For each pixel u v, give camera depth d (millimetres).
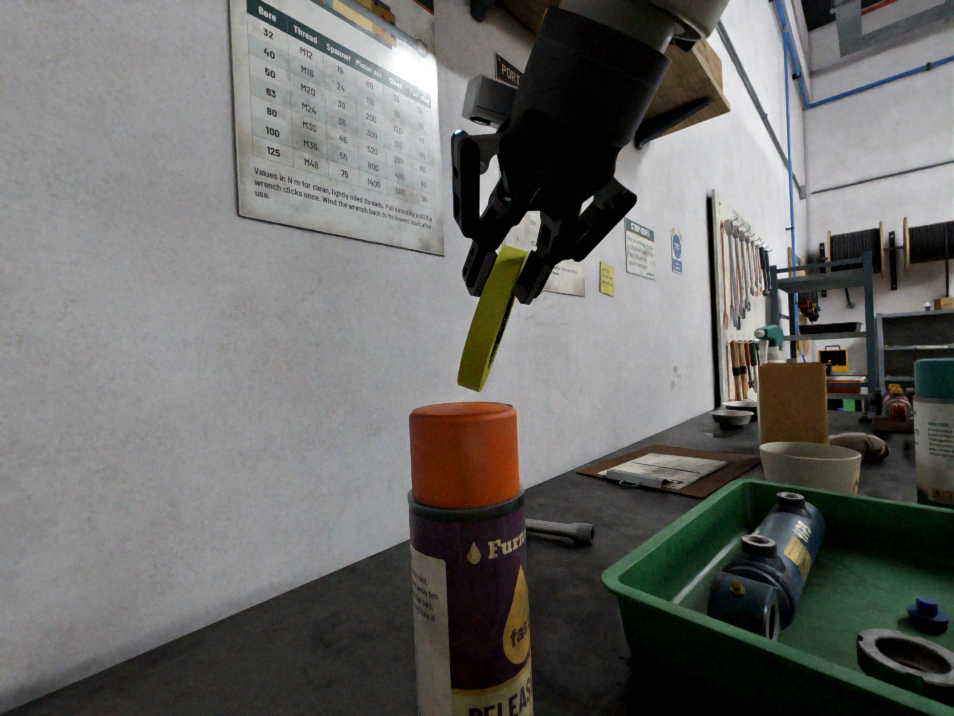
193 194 431
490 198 299
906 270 3939
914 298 4211
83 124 372
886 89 4298
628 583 342
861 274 2362
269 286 483
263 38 484
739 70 2371
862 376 2881
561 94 229
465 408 234
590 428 1016
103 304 378
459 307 705
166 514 407
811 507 468
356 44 572
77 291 366
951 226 3732
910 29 3918
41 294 350
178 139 423
